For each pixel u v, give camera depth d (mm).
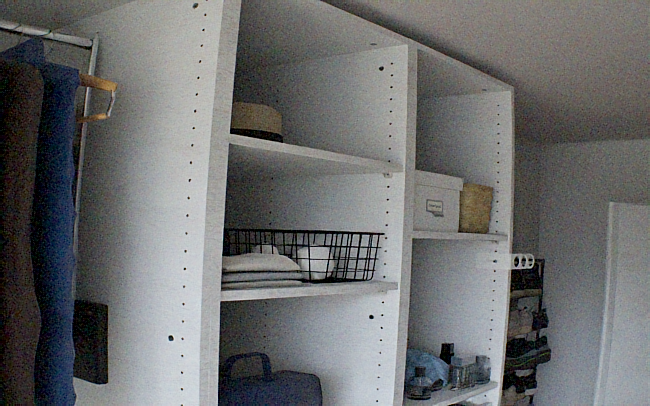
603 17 1316
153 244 1047
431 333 1874
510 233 1771
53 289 871
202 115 1009
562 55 1632
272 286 1128
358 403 1395
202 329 973
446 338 1845
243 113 1242
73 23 1272
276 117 1286
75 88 900
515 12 1333
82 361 1103
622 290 2192
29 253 821
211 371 983
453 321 1839
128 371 1064
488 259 1795
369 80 1458
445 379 1603
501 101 1815
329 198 1491
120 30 1167
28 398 796
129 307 1072
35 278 893
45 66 942
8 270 817
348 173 1447
